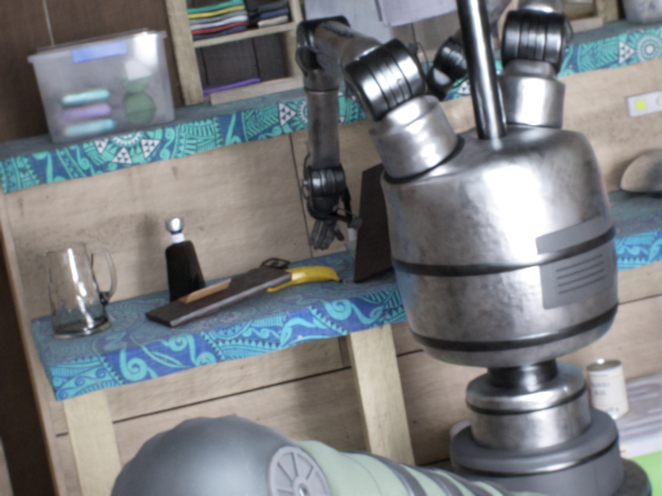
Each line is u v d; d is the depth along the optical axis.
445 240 3.022
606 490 3.159
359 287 3.589
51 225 3.830
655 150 4.025
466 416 4.118
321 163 3.461
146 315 3.627
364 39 3.096
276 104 3.860
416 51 3.659
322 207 3.528
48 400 3.886
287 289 3.690
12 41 4.063
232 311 3.577
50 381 3.479
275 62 7.185
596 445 3.138
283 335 3.482
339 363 4.028
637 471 3.259
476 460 3.158
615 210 3.896
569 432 3.158
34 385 3.978
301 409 4.023
